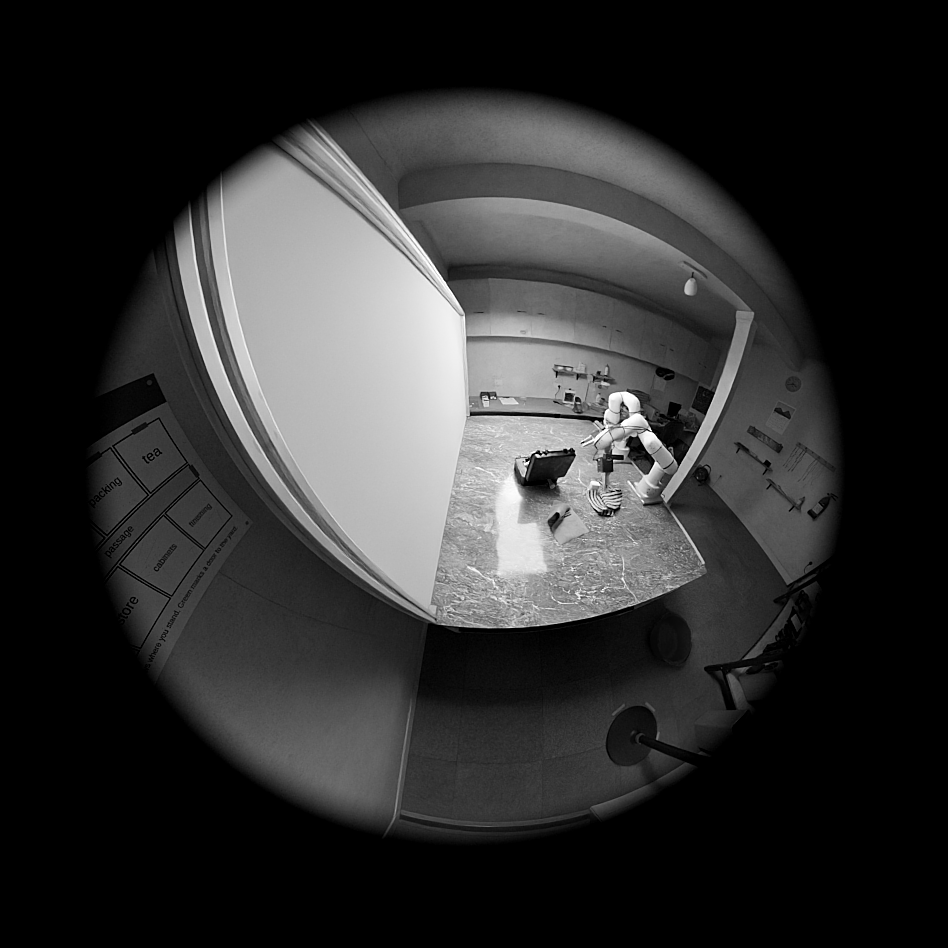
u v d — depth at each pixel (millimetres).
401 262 236
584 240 647
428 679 693
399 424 347
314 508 119
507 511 821
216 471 120
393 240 177
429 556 538
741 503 988
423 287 379
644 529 628
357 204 74
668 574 427
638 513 708
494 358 2205
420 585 437
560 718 410
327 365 148
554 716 430
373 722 246
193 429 83
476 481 996
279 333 83
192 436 83
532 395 2475
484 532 740
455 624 454
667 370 1632
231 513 139
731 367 497
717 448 1484
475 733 404
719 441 1433
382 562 267
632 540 601
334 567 158
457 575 595
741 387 860
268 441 78
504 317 1657
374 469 263
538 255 1053
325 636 262
